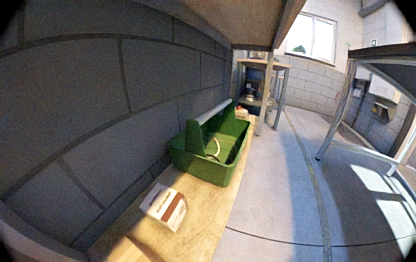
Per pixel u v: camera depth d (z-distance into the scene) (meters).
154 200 0.242
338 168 0.620
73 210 0.148
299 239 0.308
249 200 0.523
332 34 1.080
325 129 1.284
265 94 0.864
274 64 0.876
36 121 0.076
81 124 0.171
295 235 0.329
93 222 0.197
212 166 0.340
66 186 0.141
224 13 0.303
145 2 0.151
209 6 0.257
